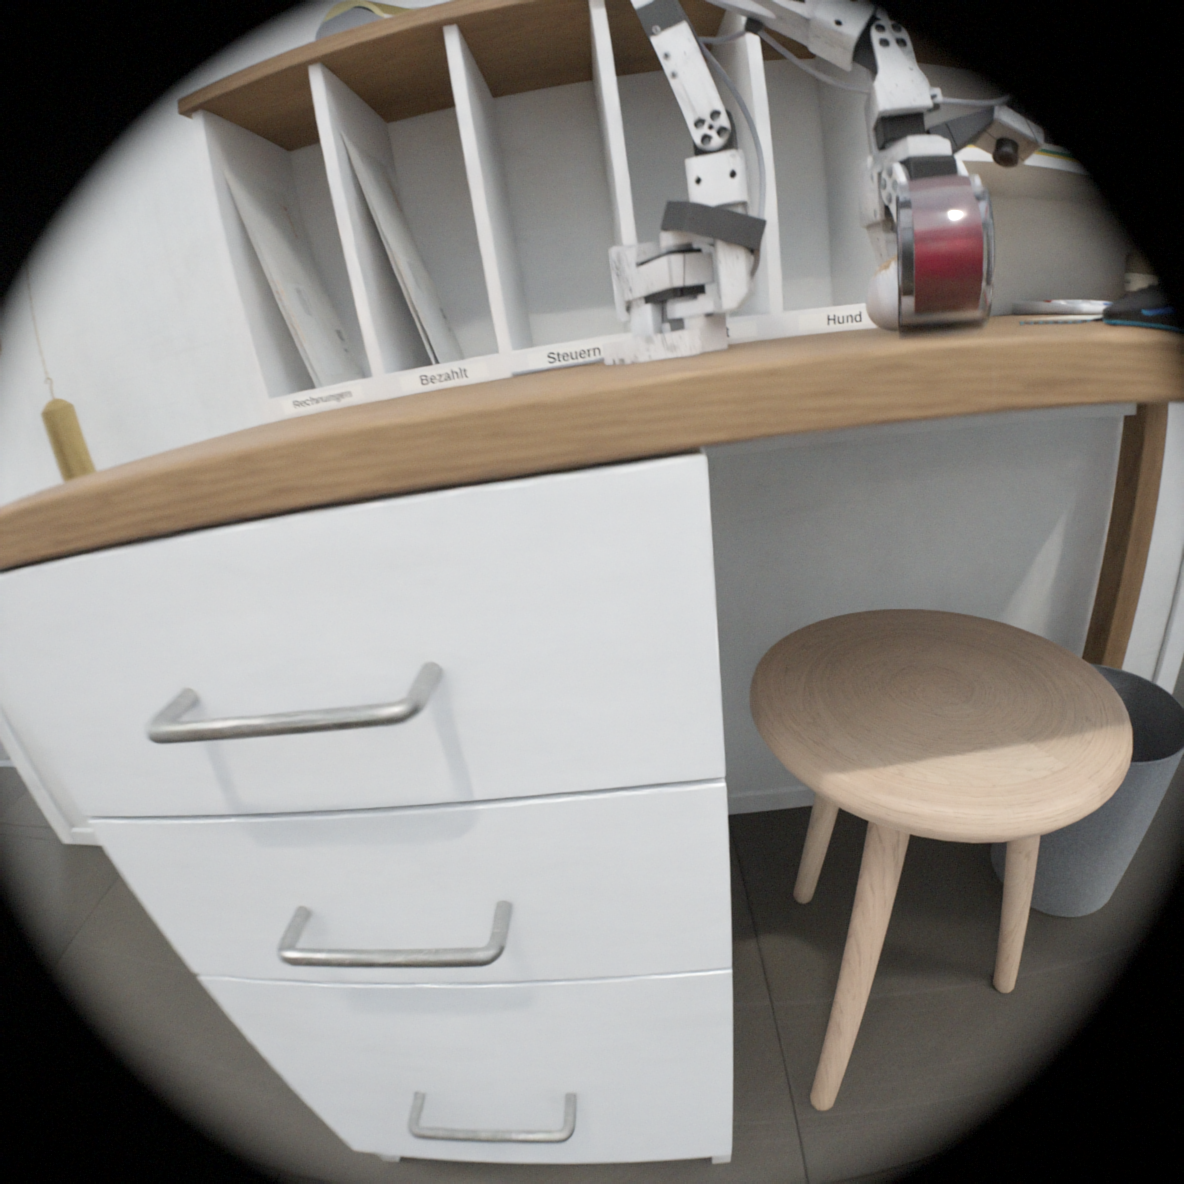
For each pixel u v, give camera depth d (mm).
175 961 821
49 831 1146
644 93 561
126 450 759
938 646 531
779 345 325
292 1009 379
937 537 777
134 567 239
